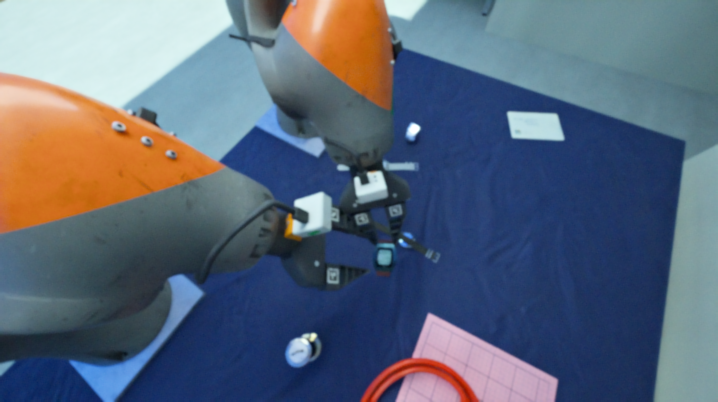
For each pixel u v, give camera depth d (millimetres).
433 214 722
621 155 778
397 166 794
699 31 1644
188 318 631
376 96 276
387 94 288
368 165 338
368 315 615
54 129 134
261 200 232
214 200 194
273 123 879
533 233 684
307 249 296
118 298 167
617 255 649
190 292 642
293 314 624
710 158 776
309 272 289
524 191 740
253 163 829
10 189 123
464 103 901
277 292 648
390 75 283
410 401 536
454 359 566
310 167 812
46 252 134
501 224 700
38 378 589
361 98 270
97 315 160
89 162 140
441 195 747
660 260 639
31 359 607
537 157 789
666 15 1664
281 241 265
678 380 574
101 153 145
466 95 918
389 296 632
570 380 541
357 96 267
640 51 1861
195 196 183
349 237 704
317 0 226
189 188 181
